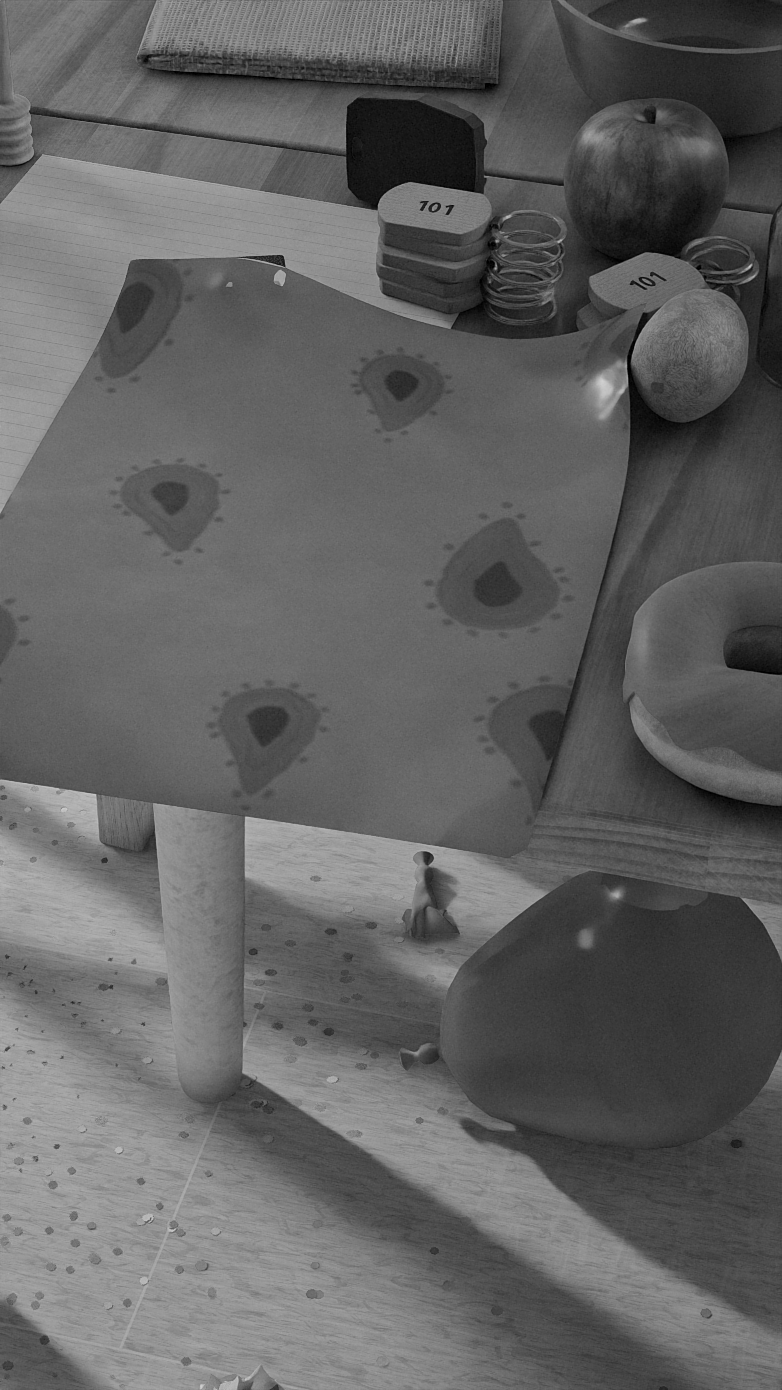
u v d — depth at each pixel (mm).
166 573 994
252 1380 1577
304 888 1963
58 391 1086
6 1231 1722
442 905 1951
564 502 1029
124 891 1958
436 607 983
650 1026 1665
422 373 1097
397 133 1178
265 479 1040
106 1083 1818
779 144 1249
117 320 1113
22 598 981
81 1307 1678
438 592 989
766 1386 1640
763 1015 1696
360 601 984
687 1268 1707
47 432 1061
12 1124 1790
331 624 974
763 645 936
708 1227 1732
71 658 957
